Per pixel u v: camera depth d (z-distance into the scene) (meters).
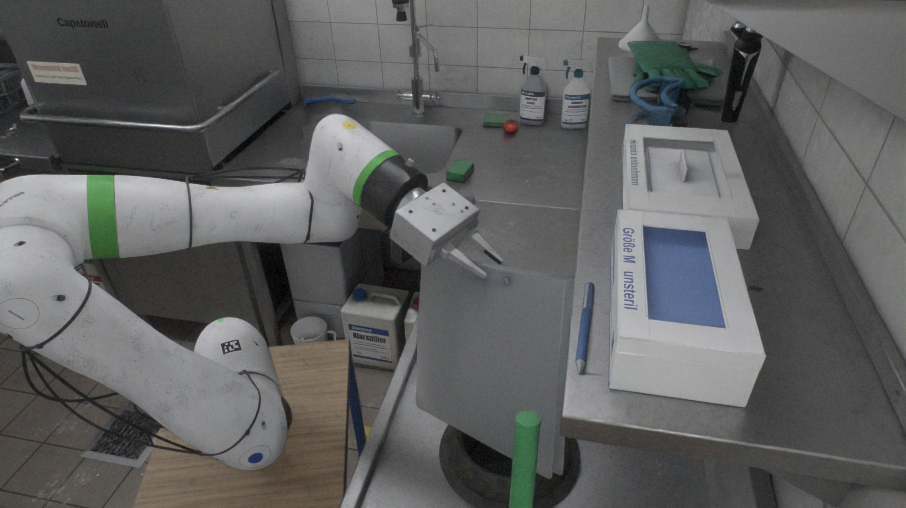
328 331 2.547
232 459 0.944
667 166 0.848
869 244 0.640
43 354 0.743
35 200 0.792
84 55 1.929
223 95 2.087
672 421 0.531
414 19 2.237
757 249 0.739
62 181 0.847
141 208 0.874
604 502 1.039
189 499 1.108
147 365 0.811
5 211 0.759
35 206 0.780
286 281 2.695
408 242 0.892
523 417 0.575
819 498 0.641
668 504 1.033
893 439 0.510
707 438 0.517
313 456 1.178
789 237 0.758
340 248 2.385
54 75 1.997
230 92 2.126
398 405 1.224
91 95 2.012
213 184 2.114
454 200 0.924
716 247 0.631
